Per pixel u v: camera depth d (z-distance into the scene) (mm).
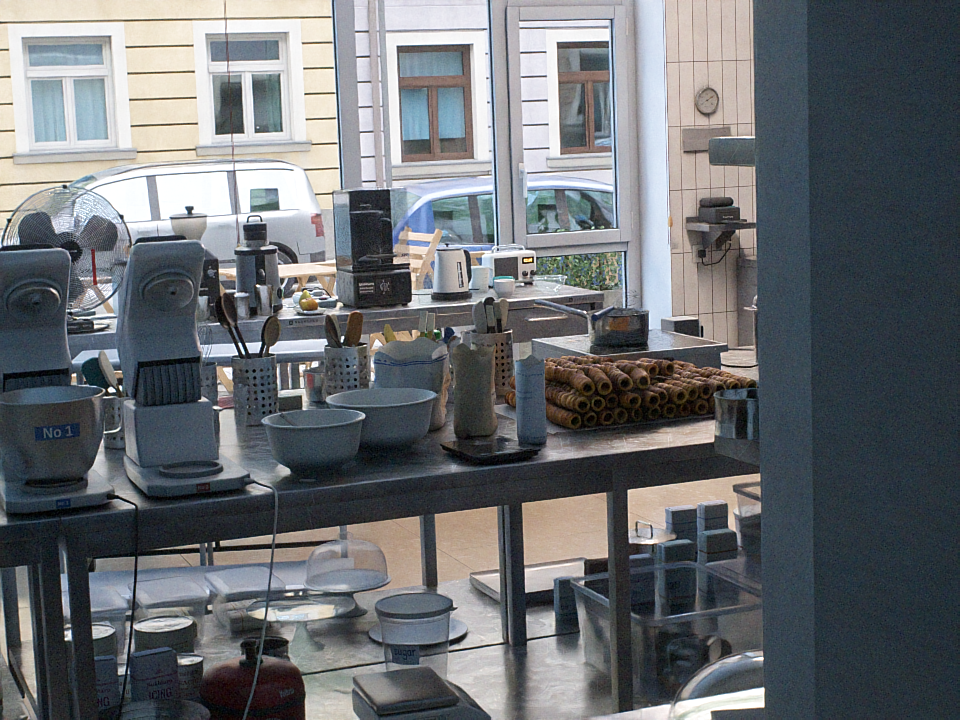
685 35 8418
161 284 3973
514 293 7825
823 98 1438
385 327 4798
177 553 6575
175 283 3984
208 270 7291
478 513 7366
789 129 1574
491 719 4186
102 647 4572
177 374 4079
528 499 4108
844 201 1427
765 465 1663
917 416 1373
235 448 4404
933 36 1317
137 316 4083
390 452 4262
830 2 1418
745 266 8576
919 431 1373
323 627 5113
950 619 1362
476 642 4913
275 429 4018
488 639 4937
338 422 4191
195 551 6579
